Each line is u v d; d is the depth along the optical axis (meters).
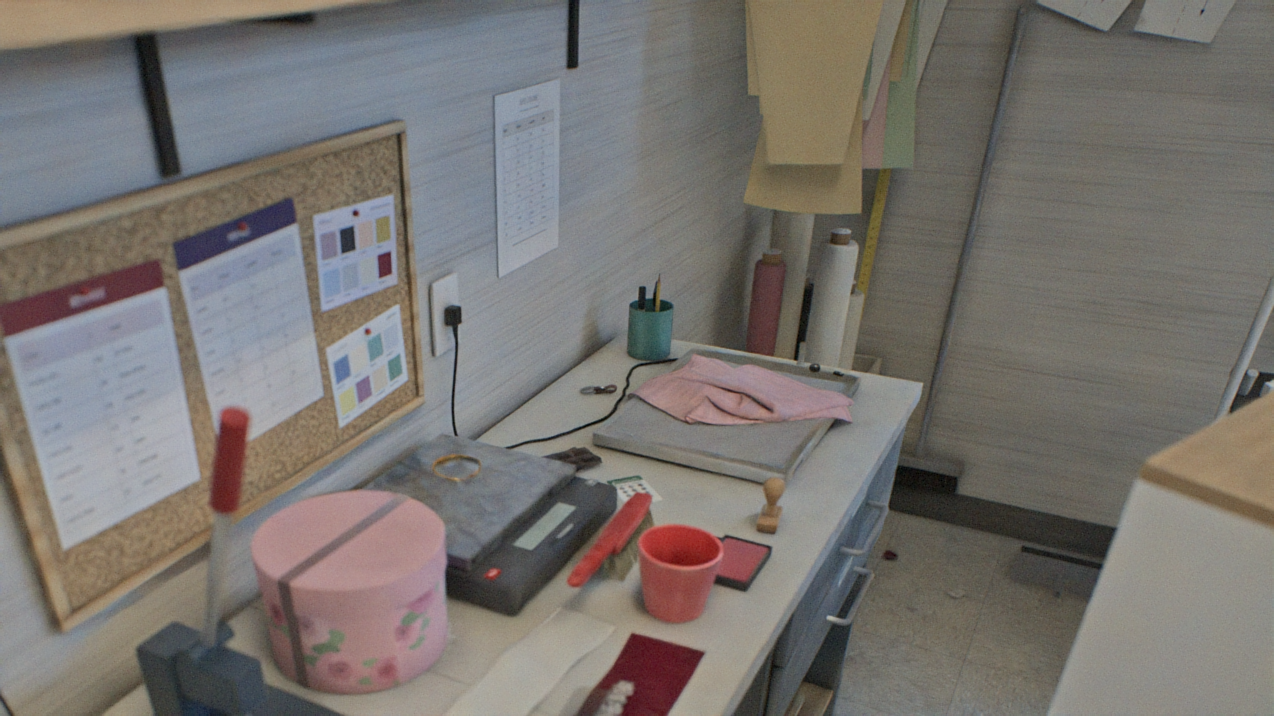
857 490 1.591
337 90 1.255
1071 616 2.760
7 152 0.911
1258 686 0.909
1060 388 2.836
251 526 1.338
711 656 1.245
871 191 2.828
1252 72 2.304
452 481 1.488
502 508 1.419
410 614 1.164
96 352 1.037
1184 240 2.524
